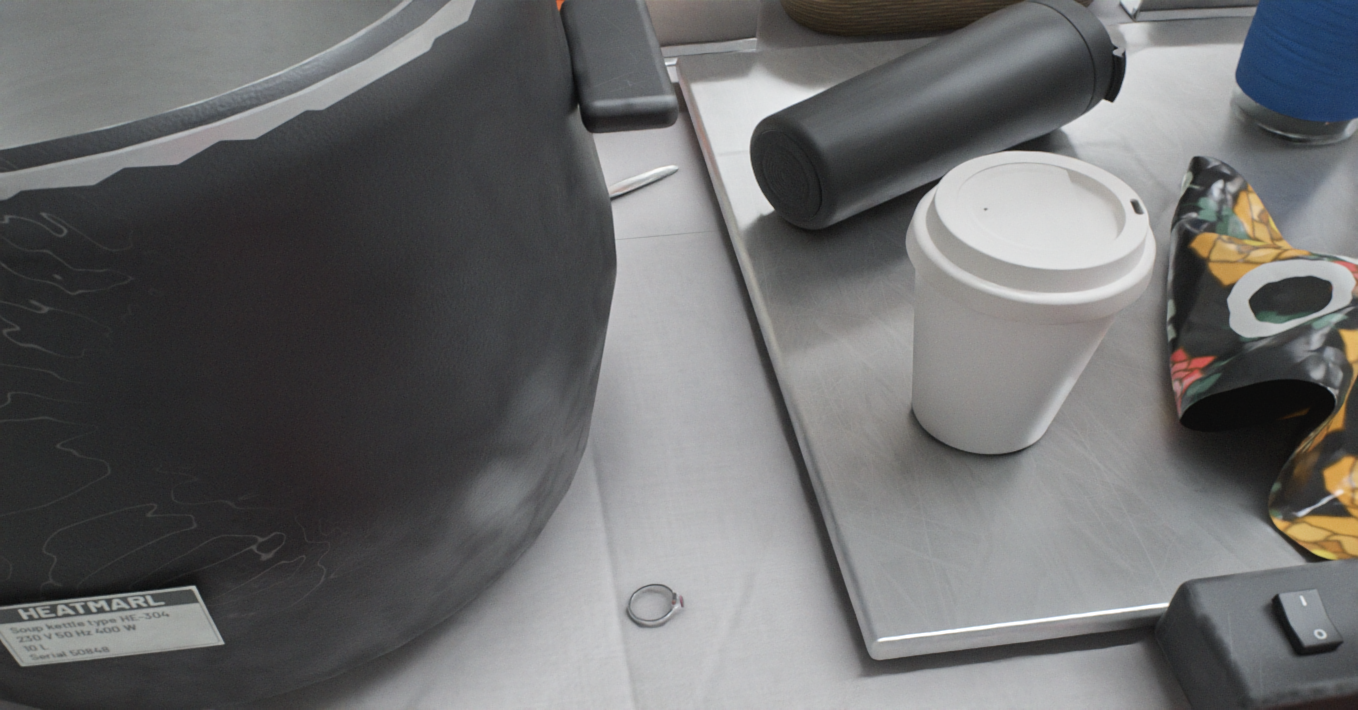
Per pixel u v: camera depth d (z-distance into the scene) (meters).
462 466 0.411
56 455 0.339
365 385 0.368
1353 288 0.549
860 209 0.656
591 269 0.451
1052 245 0.473
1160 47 0.810
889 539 0.528
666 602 0.530
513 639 0.517
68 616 0.376
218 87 0.582
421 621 0.471
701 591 0.534
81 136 0.298
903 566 0.518
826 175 0.627
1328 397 0.521
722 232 0.708
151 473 0.350
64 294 0.310
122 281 0.314
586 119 0.427
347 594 0.422
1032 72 0.672
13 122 0.556
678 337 0.646
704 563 0.545
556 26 0.419
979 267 0.472
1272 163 0.721
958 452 0.563
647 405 0.611
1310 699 0.448
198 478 0.357
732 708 0.495
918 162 0.651
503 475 0.436
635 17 0.464
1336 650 0.459
